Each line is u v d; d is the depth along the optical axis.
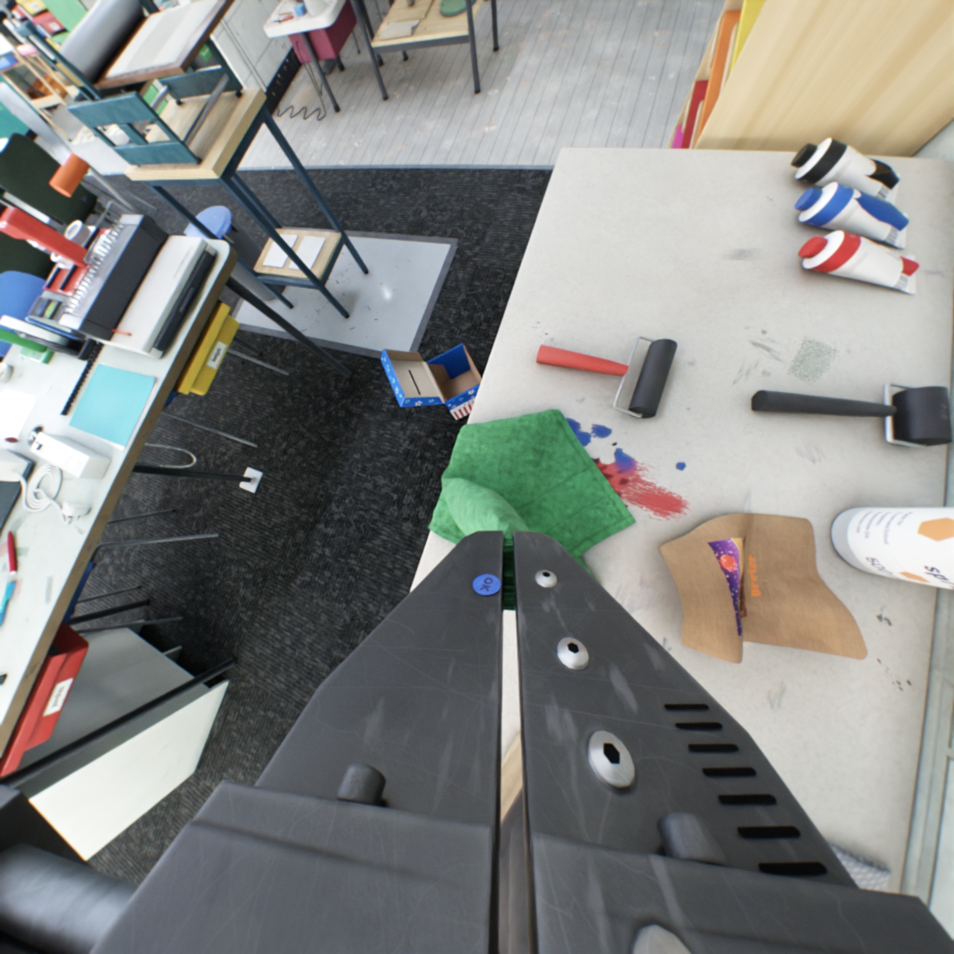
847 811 0.223
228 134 0.802
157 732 0.945
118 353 0.724
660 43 1.440
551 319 0.370
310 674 1.122
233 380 1.544
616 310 0.355
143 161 0.837
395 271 1.466
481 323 1.297
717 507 0.288
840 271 0.297
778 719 0.244
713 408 0.308
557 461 0.326
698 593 0.241
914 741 0.223
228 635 1.231
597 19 1.574
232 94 0.851
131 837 1.130
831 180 0.318
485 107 1.598
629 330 0.346
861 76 0.316
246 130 0.827
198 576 1.326
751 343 0.314
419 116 1.698
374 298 1.457
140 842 1.118
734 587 0.239
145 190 2.204
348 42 2.056
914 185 0.312
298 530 1.267
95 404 0.697
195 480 1.452
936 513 0.200
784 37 0.310
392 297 1.434
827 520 0.267
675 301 0.342
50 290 0.837
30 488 0.678
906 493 0.258
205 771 1.125
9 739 0.618
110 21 0.651
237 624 1.233
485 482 0.321
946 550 0.186
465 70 1.706
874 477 0.266
